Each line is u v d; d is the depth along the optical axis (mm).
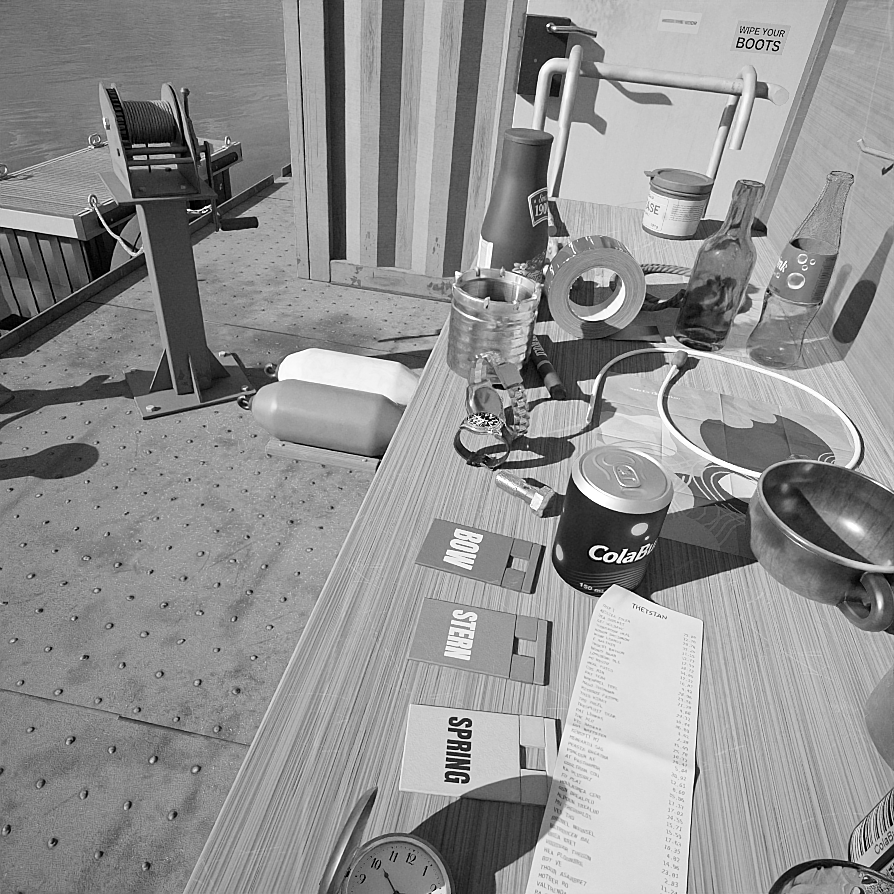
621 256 734
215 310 2555
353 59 2360
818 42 1043
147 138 1681
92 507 1641
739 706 406
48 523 1585
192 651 1337
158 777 1134
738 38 1924
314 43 2335
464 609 445
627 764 369
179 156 1739
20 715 1201
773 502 525
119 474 1748
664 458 609
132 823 1072
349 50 2354
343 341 2442
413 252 2739
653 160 2109
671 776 366
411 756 361
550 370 692
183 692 1264
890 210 755
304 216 2700
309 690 390
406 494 539
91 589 1440
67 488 1688
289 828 329
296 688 391
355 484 1796
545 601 460
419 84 2384
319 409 1796
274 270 2911
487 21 2237
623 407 675
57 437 1851
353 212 2675
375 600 448
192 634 1369
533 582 474
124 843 1048
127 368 2168
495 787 351
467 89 2348
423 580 466
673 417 668
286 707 380
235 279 2799
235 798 338
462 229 2647
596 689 407
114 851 1038
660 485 430
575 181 2130
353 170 2581
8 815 1066
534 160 710
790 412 695
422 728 374
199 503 1685
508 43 1892
